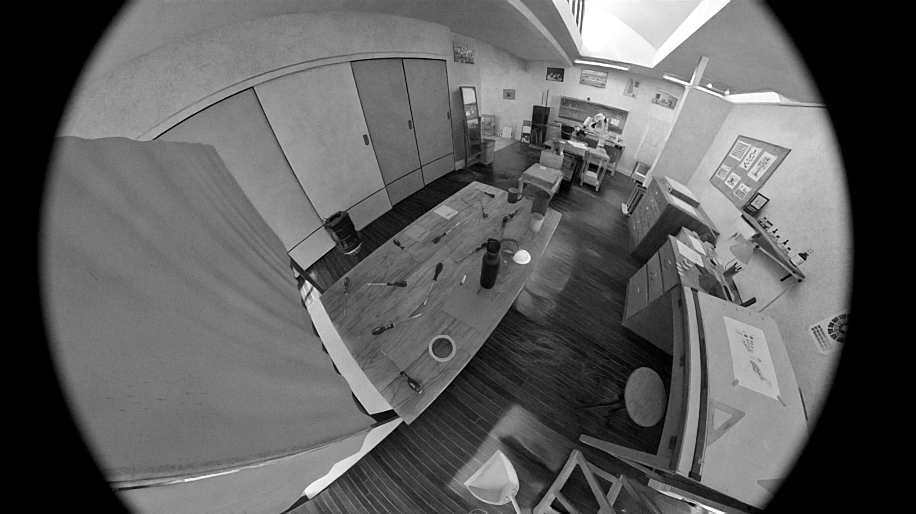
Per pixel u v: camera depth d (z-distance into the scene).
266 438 0.111
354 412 0.375
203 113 0.471
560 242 1.907
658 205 1.214
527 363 1.138
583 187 2.778
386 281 0.878
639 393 0.466
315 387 0.312
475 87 2.585
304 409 0.234
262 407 0.152
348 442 0.271
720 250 0.622
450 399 1.034
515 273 0.835
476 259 0.917
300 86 0.945
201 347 0.110
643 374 0.517
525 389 1.011
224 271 0.269
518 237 0.993
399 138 2.147
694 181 1.097
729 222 0.544
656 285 0.849
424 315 0.742
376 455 0.751
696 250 0.728
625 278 1.444
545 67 2.938
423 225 1.142
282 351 0.317
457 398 1.035
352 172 1.892
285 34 0.543
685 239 0.869
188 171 0.214
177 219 0.151
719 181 0.663
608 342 1.083
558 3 0.678
